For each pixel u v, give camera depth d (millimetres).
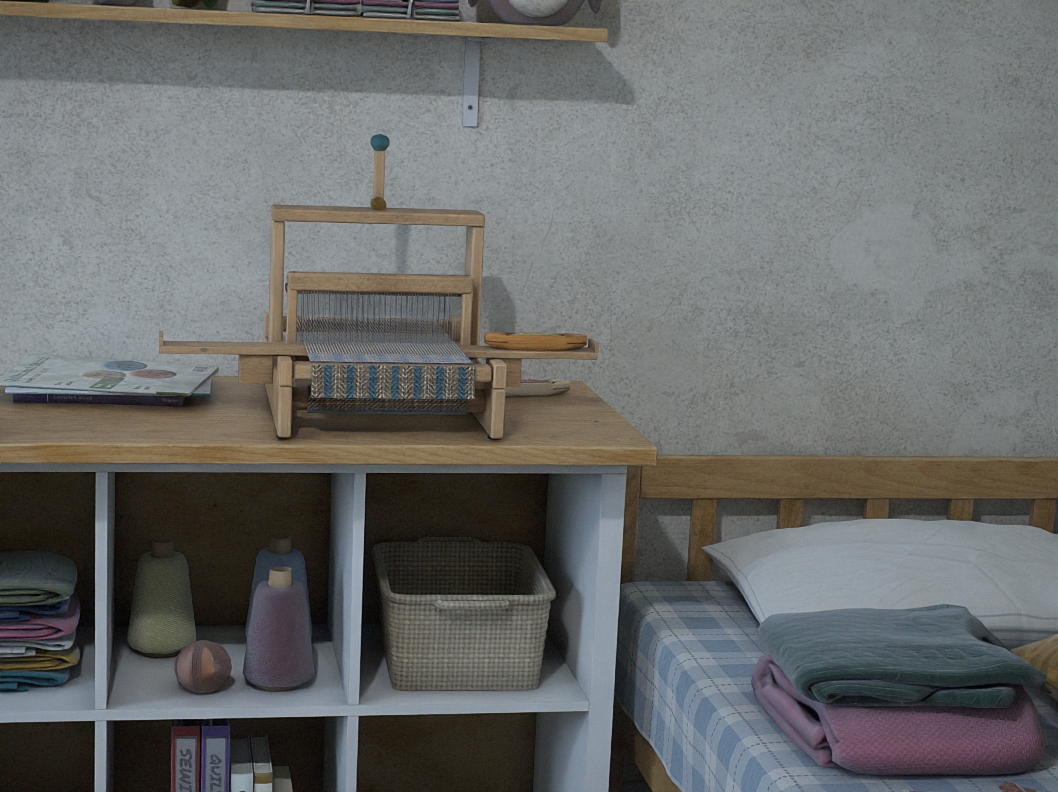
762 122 3100
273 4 2765
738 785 2406
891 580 2768
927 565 2796
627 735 3031
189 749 2758
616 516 2755
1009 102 3167
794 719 2430
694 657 2746
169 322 2996
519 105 3026
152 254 2971
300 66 2955
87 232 2947
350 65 2968
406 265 3044
